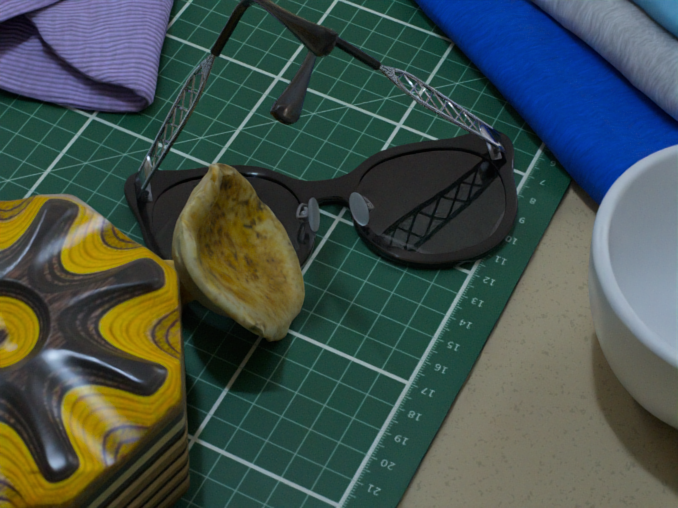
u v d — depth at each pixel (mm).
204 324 487
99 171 525
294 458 457
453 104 515
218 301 443
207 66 471
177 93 550
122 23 553
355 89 556
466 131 545
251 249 487
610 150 524
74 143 533
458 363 482
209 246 465
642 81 542
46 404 400
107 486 400
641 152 527
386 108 550
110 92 544
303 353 482
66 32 550
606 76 554
